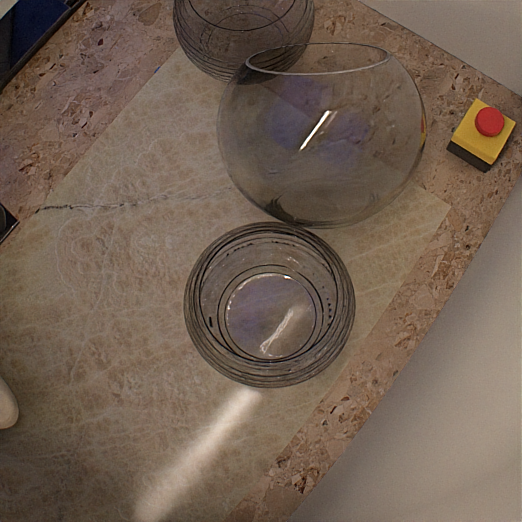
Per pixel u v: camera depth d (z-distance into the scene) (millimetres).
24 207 899
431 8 959
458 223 888
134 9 1056
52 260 861
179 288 846
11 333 809
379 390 782
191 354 804
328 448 746
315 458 740
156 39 1029
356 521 382
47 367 789
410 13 1000
